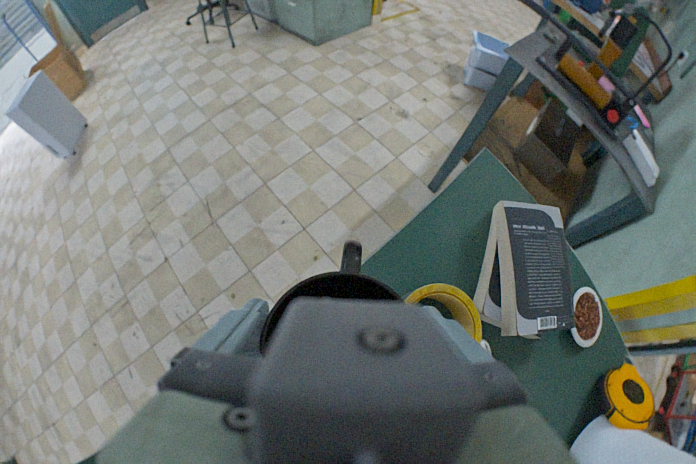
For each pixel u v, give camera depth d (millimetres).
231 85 1551
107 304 1150
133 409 972
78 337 1099
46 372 1034
